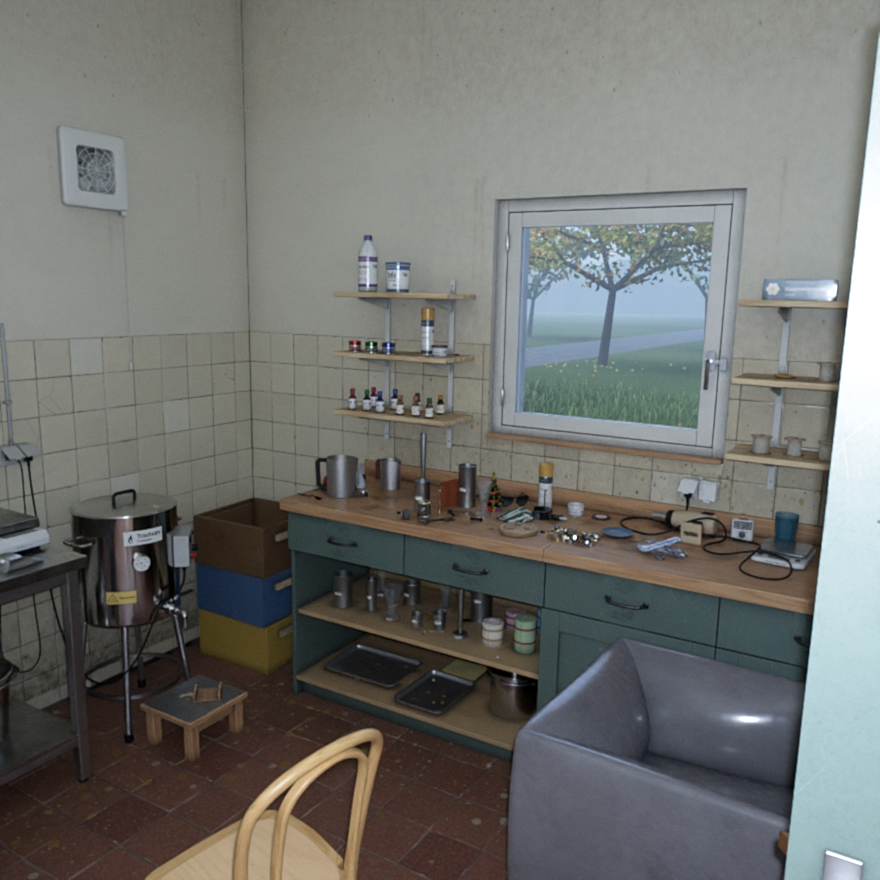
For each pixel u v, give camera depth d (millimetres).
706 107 2864
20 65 2977
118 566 3058
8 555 2636
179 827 2662
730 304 2949
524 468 3449
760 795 2085
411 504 3319
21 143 3013
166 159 3582
